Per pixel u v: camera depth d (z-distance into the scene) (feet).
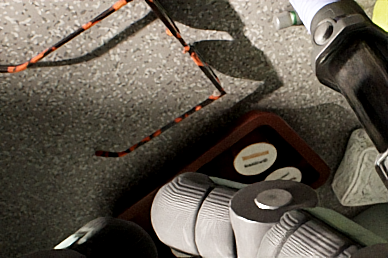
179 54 1.880
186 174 0.563
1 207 2.050
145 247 0.583
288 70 2.087
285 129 2.137
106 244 0.558
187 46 1.778
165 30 1.804
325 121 2.335
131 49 1.807
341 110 2.324
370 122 1.194
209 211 0.520
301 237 0.465
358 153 2.374
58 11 1.643
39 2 1.607
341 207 2.778
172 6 1.757
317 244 0.455
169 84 1.946
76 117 1.905
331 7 1.354
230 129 2.128
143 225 2.352
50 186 2.063
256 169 2.225
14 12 1.602
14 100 1.784
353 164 2.418
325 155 2.477
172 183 0.550
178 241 0.539
